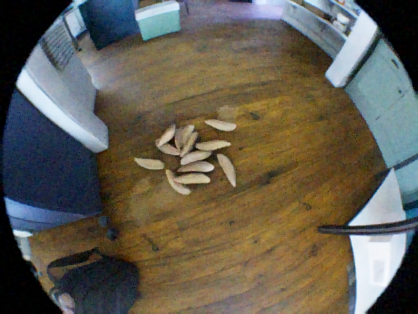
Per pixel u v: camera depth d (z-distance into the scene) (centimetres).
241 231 71.8
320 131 93.3
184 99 98.1
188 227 71.9
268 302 57.7
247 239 70.4
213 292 60.5
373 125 93.5
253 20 154.9
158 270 63.5
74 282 26.6
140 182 78.7
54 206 37.4
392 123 68.6
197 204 75.9
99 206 70.4
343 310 46.0
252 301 58.4
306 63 122.3
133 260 64.3
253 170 82.6
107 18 98.9
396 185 56.5
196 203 76.0
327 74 115.0
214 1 196.0
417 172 43.0
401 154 64.1
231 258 67.1
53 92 36.6
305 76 113.6
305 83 109.9
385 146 84.3
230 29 139.3
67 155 54.3
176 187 73.5
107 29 113.9
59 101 41.6
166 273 63.2
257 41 130.6
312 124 94.9
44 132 38.6
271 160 84.8
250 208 75.7
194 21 148.2
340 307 48.3
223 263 66.1
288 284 61.1
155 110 94.8
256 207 75.9
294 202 76.9
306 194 78.4
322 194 78.4
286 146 88.1
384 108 72.8
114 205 73.7
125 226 70.3
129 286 50.3
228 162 78.2
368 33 42.6
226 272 64.5
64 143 53.2
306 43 142.3
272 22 158.2
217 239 70.3
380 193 55.1
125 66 113.5
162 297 58.0
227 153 85.6
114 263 55.7
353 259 62.4
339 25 84.1
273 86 105.4
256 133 90.4
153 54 118.6
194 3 189.0
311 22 129.5
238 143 87.8
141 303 55.2
